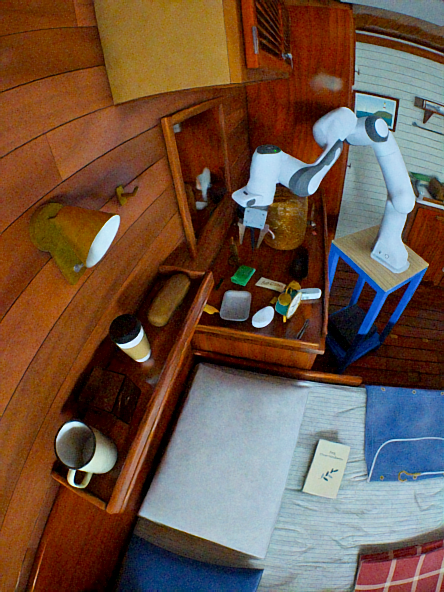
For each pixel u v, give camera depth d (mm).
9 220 253
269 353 894
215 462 622
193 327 575
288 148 1411
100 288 473
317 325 869
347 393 848
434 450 614
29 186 271
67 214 280
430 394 758
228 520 518
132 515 587
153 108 500
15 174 242
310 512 581
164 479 614
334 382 891
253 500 552
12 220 258
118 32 259
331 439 743
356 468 656
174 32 259
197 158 774
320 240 1185
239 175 1350
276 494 570
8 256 263
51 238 318
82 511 377
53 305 359
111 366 517
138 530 570
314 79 1036
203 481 592
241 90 1124
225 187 1109
